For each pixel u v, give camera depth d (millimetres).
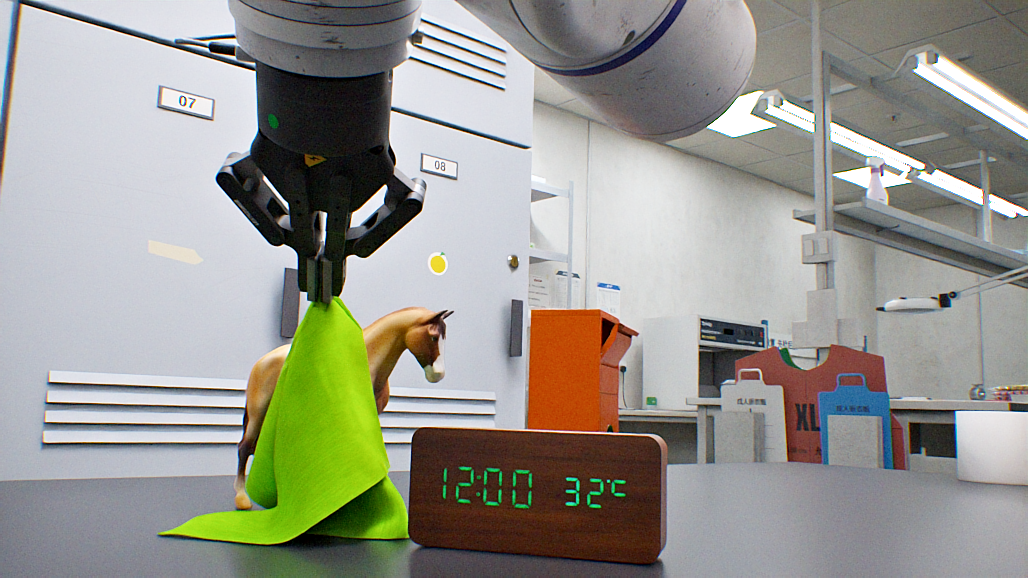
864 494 970
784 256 6560
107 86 1010
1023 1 3629
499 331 1365
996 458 1217
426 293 1280
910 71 2889
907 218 2977
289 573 419
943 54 2756
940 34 3957
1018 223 6644
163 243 1036
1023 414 1215
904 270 7284
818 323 2811
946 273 7017
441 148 1321
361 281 1210
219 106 1097
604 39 323
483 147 1376
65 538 499
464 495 507
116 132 1012
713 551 529
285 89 446
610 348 3686
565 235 5059
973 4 3671
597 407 3617
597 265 5214
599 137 5322
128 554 455
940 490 1062
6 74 960
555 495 492
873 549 558
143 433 1003
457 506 507
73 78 986
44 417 938
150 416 1008
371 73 437
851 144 3659
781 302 6480
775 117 3370
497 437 506
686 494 900
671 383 5091
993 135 5327
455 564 457
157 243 1032
